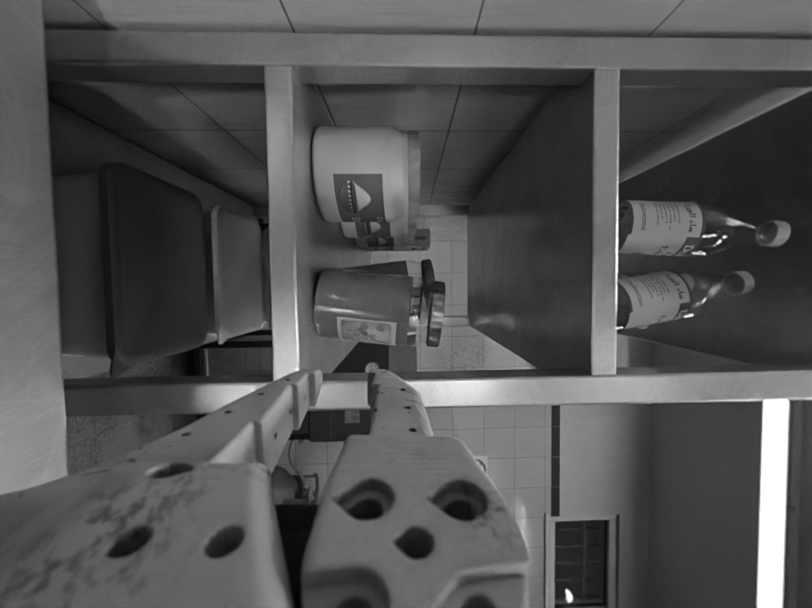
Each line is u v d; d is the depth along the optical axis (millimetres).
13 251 233
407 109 539
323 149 429
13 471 231
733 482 1650
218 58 357
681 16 358
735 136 583
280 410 85
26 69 243
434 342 453
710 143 631
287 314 372
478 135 635
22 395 237
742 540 1609
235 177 858
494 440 2180
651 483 2211
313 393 104
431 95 500
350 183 437
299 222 383
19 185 237
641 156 749
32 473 243
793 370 395
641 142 675
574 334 425
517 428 2182
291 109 364
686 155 685
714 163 623
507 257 703
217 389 371
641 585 2254
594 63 371
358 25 365
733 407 1645
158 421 1513
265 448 76
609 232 381
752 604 1566
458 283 2131
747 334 567
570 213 431
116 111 534
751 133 556
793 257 498
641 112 557
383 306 432
